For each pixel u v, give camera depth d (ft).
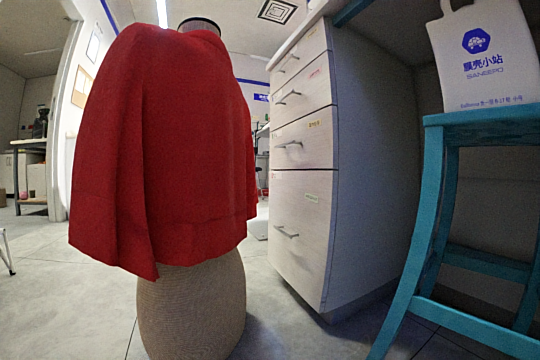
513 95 0.393
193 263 0.900
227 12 8.011
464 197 1.357
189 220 0.890
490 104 0.506
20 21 2.954
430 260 1.155
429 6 0.805
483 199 1.155
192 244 0.891
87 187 0.531
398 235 1.723
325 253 1.374
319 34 1.317
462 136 0.810
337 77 1.293
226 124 1.088
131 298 1.678
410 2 0.845
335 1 1.058
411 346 0.997
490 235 1.054
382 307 1.606
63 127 3.816
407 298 0.815
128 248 0.618
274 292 2.103
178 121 0.842
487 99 0.516
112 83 0.564
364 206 1.461
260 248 3.531
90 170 0.535
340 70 1.303
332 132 1.302
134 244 0.623
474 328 0.444
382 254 1.632
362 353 1.077
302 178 1.702
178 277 0.951
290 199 1.915
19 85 6.084
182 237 0.878
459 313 0.538
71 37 3.283
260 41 10.837
